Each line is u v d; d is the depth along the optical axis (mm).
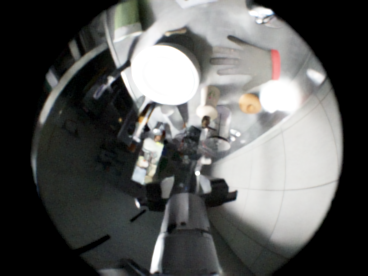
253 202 277
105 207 1638
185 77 242
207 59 214
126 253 582
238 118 421
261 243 116
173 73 239
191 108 461
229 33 112
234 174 531
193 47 184
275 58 100
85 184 1320
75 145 1045
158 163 4148
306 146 112
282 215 118
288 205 116
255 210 244
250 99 261
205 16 78
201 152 1094
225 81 270
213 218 560
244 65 177
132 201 3054
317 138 70
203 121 279
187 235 56
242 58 170
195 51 197
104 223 1026
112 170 3868
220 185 135
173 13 75
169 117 417
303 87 87
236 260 125
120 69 224
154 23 105
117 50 180
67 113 694
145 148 6990
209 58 209
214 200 126
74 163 1025
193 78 231
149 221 2105
